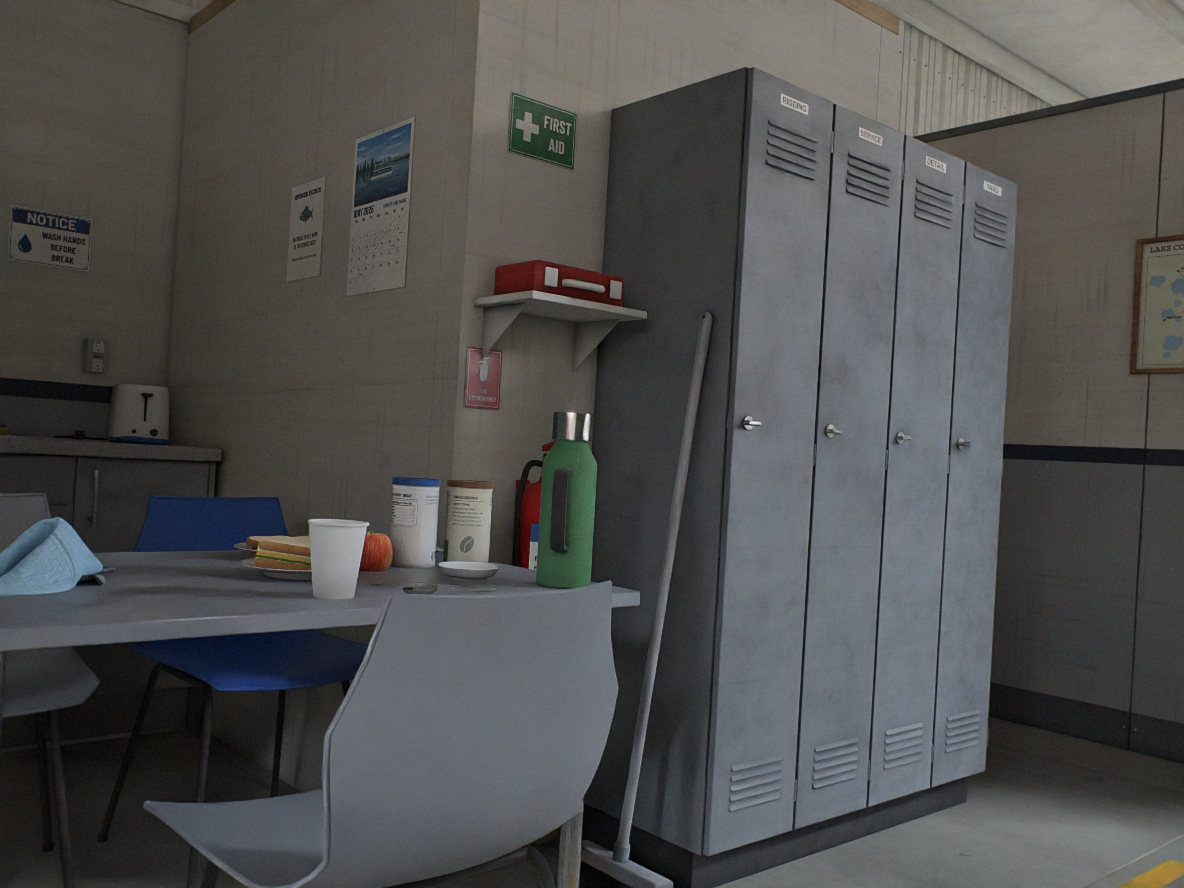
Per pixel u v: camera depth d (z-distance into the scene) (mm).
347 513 2690
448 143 2410
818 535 2467
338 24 2867
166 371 3770
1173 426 3702
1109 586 3841
